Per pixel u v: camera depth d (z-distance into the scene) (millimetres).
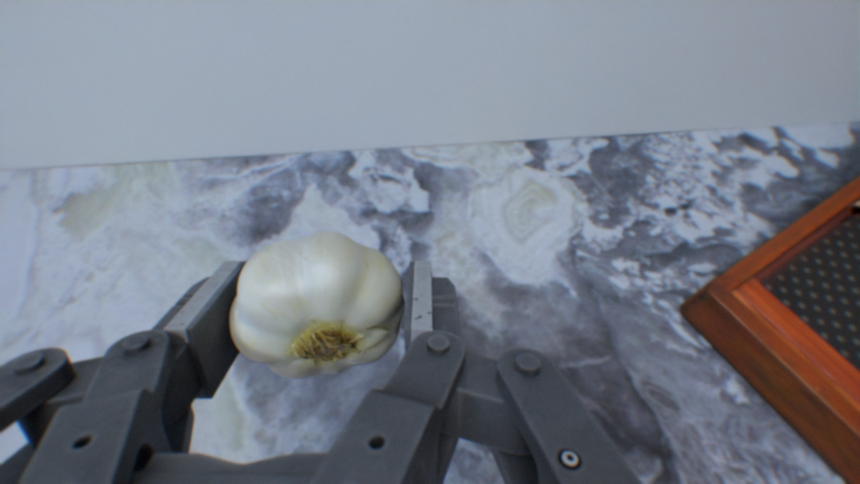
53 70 301
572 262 340
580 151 403
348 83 335
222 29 289
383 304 112
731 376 296
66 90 316
